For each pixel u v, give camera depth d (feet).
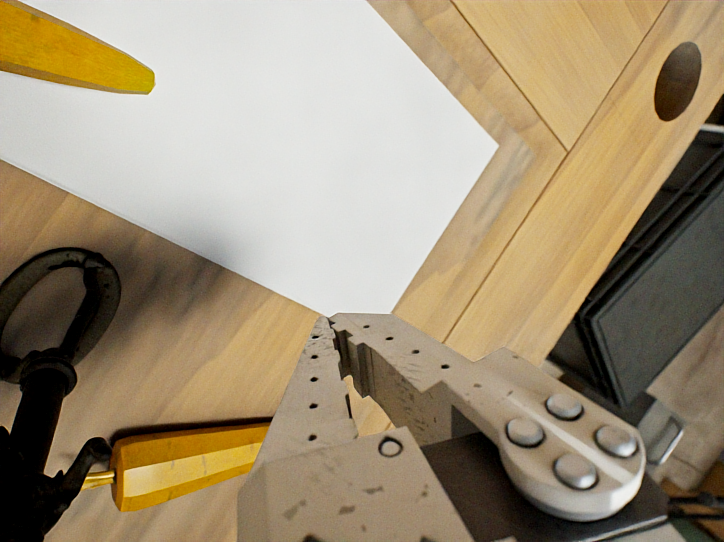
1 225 0.614
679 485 9.800
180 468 0.768
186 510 0.919
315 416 0.347
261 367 0.887
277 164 0.757
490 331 1.125
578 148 1.048
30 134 0.590
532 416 0.281
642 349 3.793
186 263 0.749
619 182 1.164
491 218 1.041
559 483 0.241
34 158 0.601
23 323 0.665
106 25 0.589
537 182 1.042
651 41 1.041
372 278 0.932
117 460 0.736
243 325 0.837
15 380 0.642
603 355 3.525
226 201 0.739
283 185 0.775
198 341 0.806
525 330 1.192
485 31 0.826
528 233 1.068
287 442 0.326
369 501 0.255
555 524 0.249
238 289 0.808
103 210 0.665
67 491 0.433
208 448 0.804
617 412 5.156
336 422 0.339
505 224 1.047
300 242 0.827
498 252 1.052
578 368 4.242
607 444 0.255
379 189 0.867
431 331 1.060
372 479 0.267
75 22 0.573
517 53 0.876
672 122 1.183
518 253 1.075
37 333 0.680
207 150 0.698
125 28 0.599
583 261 1.208
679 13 1.053
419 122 0.858
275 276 0.827
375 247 0.909
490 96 0.918
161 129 0.659
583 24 0.928
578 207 1.121
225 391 0.867
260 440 0.863
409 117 0.844
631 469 0.244
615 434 0.259
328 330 0.459
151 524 0.891
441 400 0.326
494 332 1.134
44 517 0.402
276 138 0.742
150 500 0.753
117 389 0.767
